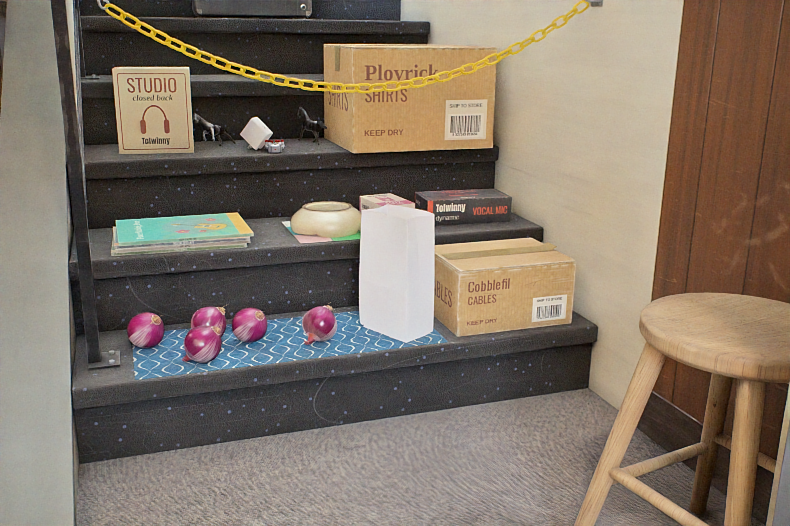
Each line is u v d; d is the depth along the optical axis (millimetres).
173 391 1625
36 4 2445
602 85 1841
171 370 1647
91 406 1579
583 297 1992
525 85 2183
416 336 1825
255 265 1911
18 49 2278
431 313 1847
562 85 2004
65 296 1722
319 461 1649
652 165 1693
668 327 1151
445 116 2235
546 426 1806
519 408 1889
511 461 1658
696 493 1466
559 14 1991
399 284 1781
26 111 2105
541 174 2140
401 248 1764
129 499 1509
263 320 1773
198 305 1916
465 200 2137
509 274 1846
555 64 2028
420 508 1491
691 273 1604
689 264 1607
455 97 2230
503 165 2346
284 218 2198
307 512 1476
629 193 1777
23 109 2108
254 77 1622
